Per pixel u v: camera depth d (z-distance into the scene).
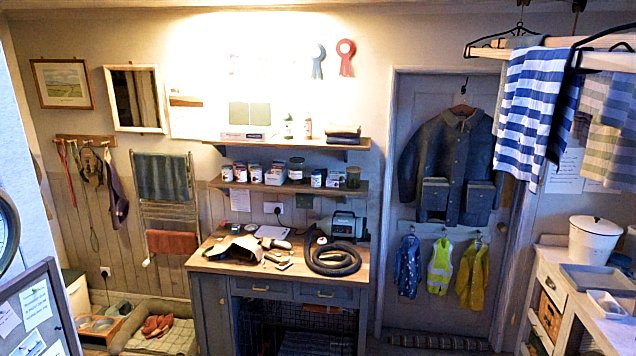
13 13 2.502
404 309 2.891
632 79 0.981
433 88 2.335
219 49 2.376
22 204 0.935
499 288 2.665
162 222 2.885
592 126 1.194
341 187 2.369
